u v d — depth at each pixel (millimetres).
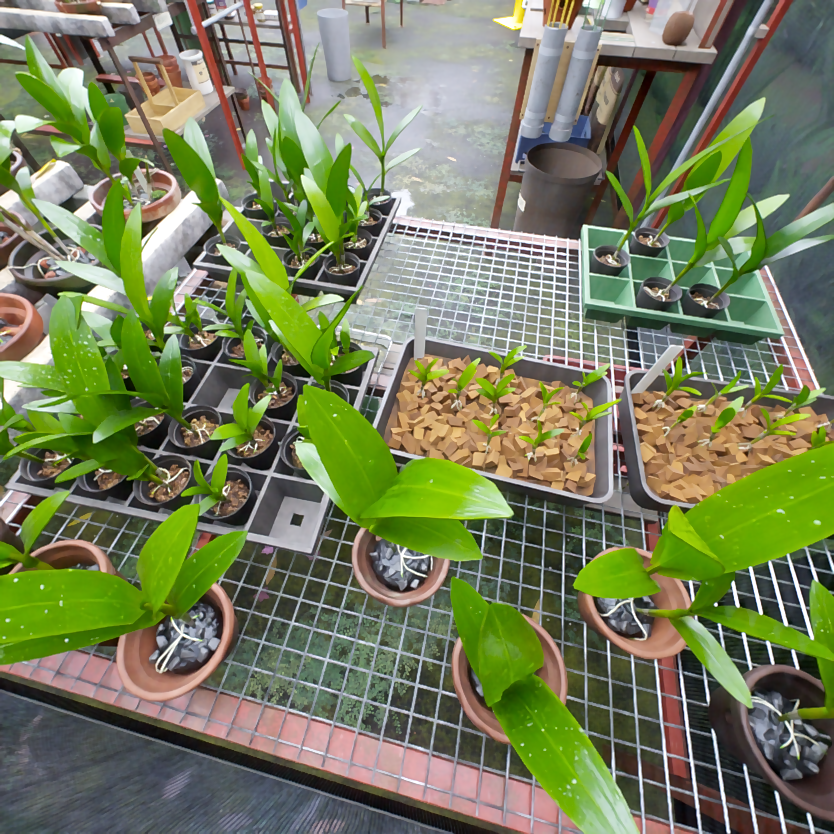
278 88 3246
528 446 505
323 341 392
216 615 383
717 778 812
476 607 256
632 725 996
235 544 307
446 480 196
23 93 3113
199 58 2166
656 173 1743
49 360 602
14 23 1630
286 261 682
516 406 536
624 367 1006
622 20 1419
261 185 657
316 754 370
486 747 968
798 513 235
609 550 397
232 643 393
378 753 367
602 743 975
